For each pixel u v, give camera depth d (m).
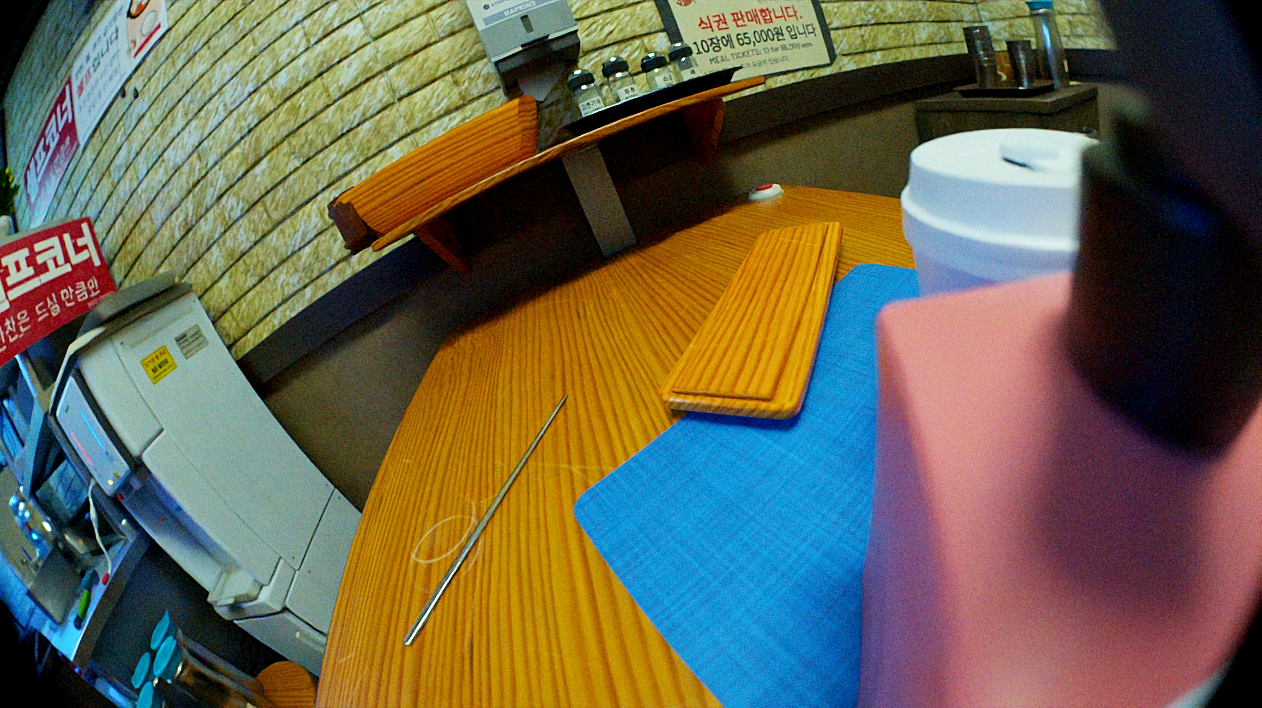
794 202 0.559
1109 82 0.396
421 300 0.681
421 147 0.434
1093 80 0.446
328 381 0.681
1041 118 0.437
